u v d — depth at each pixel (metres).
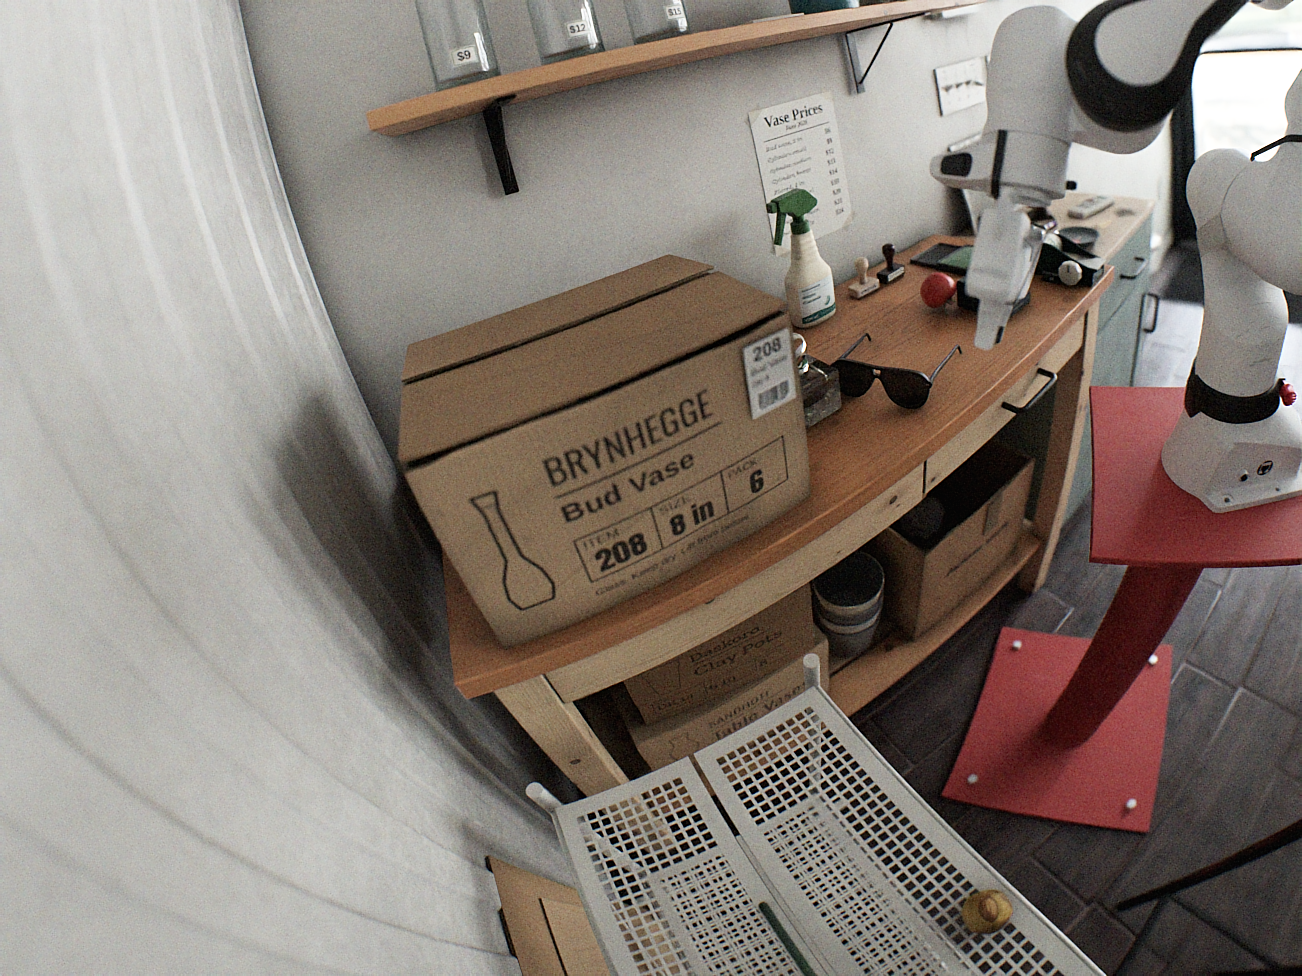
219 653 0.198
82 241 0.226
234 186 0.504
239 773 0.140
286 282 0.593
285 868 0.105
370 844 0.174
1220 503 0.278
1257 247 0.251
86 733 0.078
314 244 0.692
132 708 0.111
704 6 0.860
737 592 0.470
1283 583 0.359
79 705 0.085
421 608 0.578
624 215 0.844
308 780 0.180
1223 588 0.486
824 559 0.510
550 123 0.792
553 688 0.413
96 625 0.123
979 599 0.745
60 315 0.195
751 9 0.891
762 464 0.459
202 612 0.206
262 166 0.608
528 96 0.674
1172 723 0.314
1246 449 0.270
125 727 0.099
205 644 0.192
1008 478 0.824
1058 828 0.276
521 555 0.382
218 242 0.424
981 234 0.346
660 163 0.857
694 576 0.434
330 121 0.686
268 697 0.212
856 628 0.706
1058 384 0.758
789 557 0.489
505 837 0.337
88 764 0.065
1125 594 0.404
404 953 0.096
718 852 0.396
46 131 0.207
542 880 0.301
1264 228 0.242
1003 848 0.300
